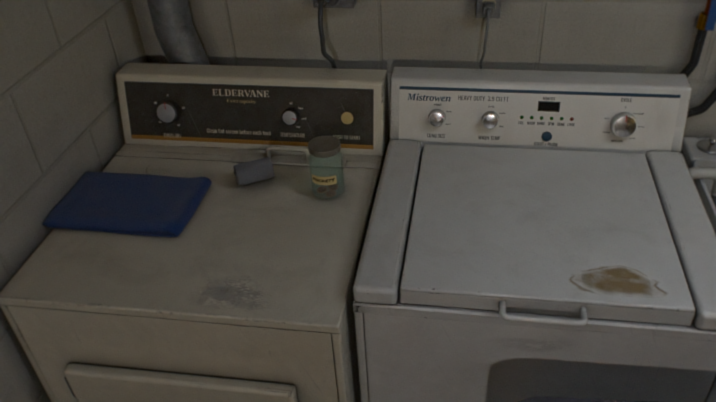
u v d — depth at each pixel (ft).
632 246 4.159
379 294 3.976
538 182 4.753
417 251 4.206
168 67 5.550
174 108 5.439
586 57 5.493
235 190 5.078
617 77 5.065
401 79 5.209
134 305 4.124
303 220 4.743
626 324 3.835
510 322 3.952
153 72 5.483
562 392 4.264
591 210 4.468
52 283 4.318
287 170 5.270
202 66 5.538
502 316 3.804
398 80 5.211
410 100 5.246
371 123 5.300
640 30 5.292
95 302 4.160
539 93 5.071
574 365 4.094
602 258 4.082
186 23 5.589
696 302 3.783
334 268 4.321
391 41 5.665
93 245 4.615
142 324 4.176
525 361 4.139
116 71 5.623
